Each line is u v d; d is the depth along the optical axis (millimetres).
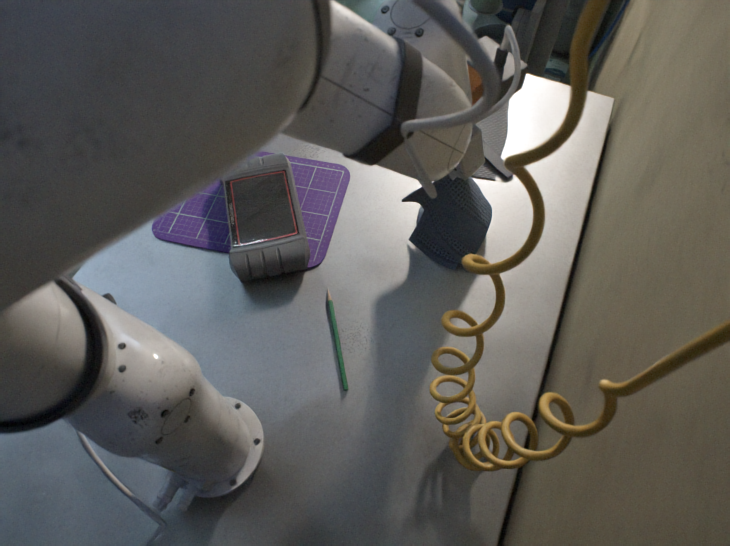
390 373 673
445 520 581
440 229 724
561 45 2096
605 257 628
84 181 123
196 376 394
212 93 137
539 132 904
